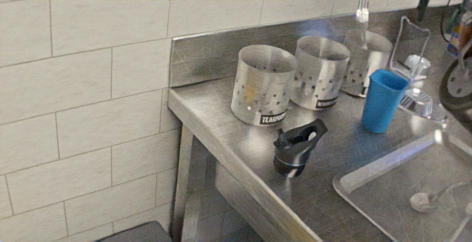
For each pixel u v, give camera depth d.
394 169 0.759
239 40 0.900
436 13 1.282
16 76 0.676
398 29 1.205
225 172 0.880
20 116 0.716
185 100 0.840
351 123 0.860
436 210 0.686
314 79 0.843
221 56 0.895
